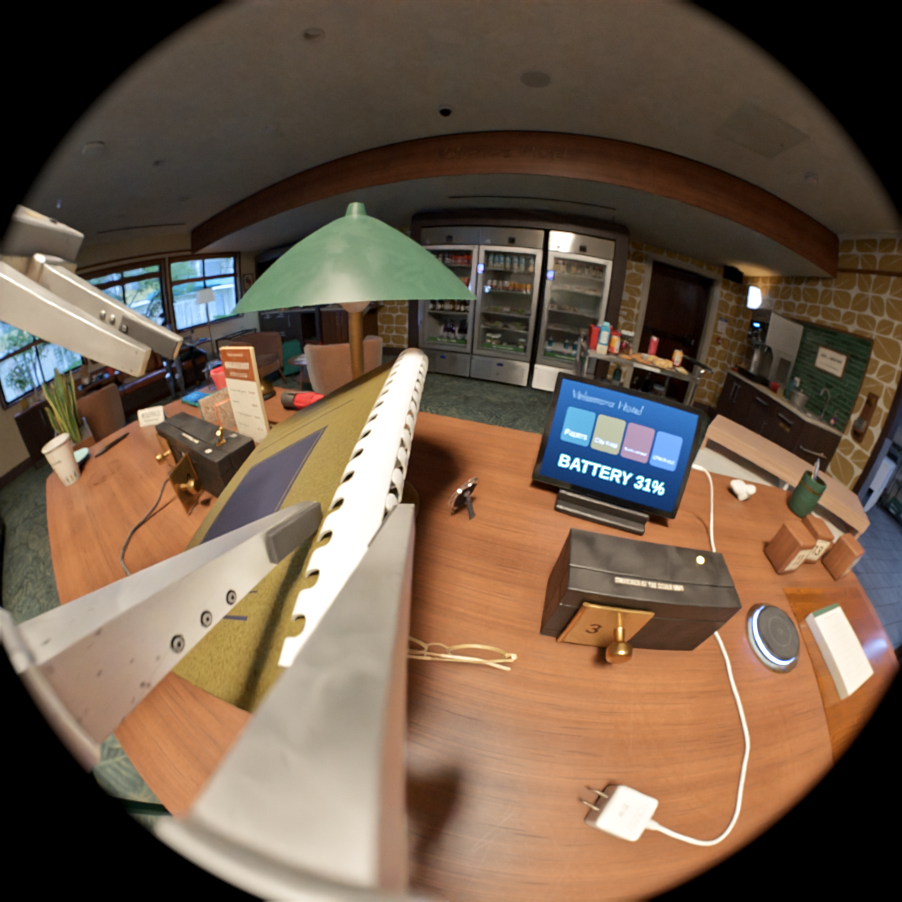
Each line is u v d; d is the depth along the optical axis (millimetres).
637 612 191
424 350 3909
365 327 4585
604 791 101
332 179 2114
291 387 3465
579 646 236
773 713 98
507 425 2755
